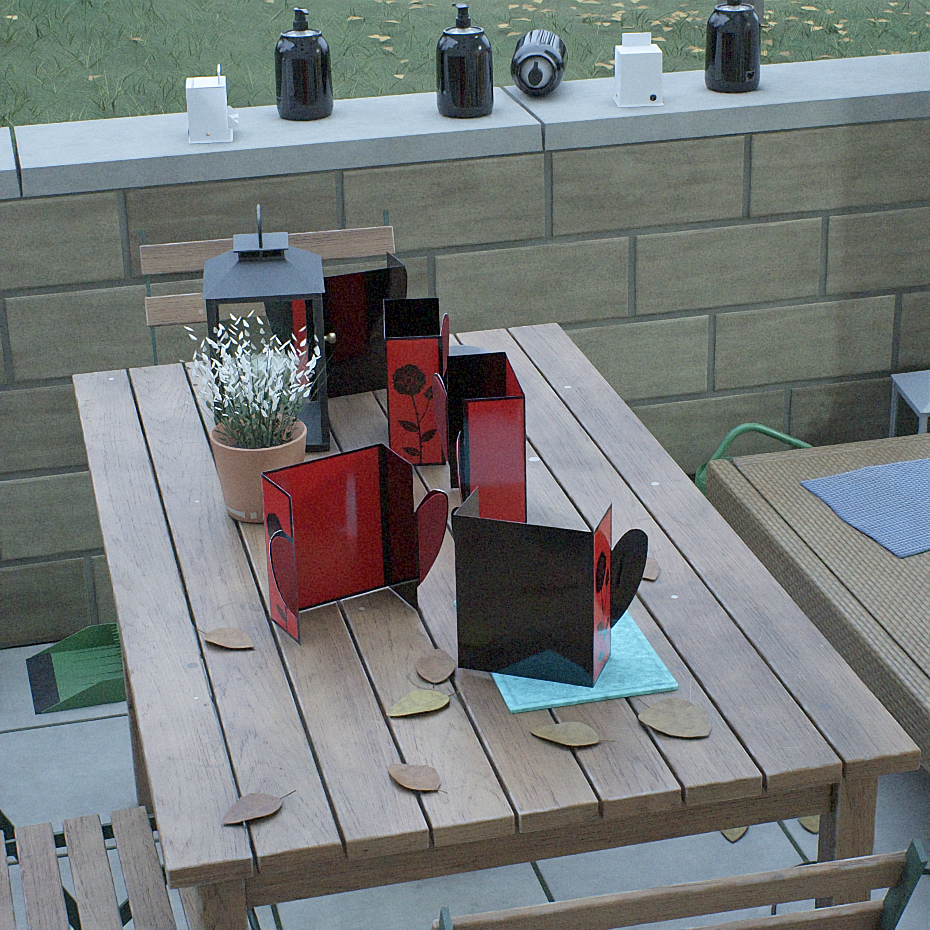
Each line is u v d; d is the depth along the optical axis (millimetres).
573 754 2049
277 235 2714
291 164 3552
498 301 3745
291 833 1917
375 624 2291
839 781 2016
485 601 2143
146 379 3000
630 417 2823
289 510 2186
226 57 7465
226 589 2378
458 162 3624
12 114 5801
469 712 2115
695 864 3104
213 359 2497
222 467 2518
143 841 2386
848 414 4017
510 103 3770
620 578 2169
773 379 3946
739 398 3945
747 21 3752
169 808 1961
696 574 2400
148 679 2190
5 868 2343
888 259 3905
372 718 2105
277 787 1990
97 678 3661
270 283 2652
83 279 3543
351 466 2290
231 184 3541
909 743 2036
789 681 2153
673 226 3775
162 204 3525
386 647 2242
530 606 2127
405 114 3713
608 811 1962
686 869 3093
